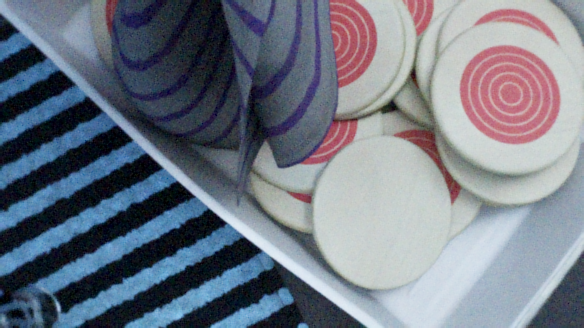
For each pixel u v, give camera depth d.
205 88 0.387
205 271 0.522
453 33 0.460
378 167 0.466
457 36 0.451
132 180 0.529
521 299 0.432
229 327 0.517
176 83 0.361
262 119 0.331
